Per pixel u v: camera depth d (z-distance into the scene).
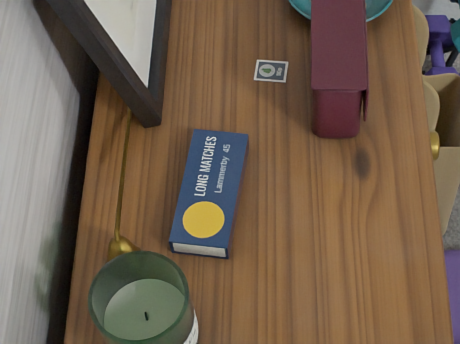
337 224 0.718
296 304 0.681
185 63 0.823
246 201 0.736
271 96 0.795
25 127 0.657
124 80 0.726
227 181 0.724
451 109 1.503
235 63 0.819
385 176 0.741
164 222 0.729
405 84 0.794
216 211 0.709
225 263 0.705
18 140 0.639
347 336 0.664
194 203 0.714
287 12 0.851
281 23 0.844
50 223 0.722
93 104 0.891
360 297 0.681
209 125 0.781
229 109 0.790
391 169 0.744
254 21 0.847
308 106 0.786
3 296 0.597
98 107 0.800
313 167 0.750
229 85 0.805
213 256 0.707
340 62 0.718
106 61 0.705
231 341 0.667
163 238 0.721
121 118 0.792
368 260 0.698
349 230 0.715
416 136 0.762
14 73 0.632
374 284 0.686
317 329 0.669
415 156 0.750
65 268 0.767
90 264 0.711
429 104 1.259
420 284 0.684
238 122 0.781
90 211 0.739
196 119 0.786
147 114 0.766
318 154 0.757
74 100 0.811
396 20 0.838
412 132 0.764
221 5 0.862
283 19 0.846
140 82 0.746
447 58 1.743
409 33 0.828
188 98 0.800
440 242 0.703
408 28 0.831
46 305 0.703
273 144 0.766
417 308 0.673
